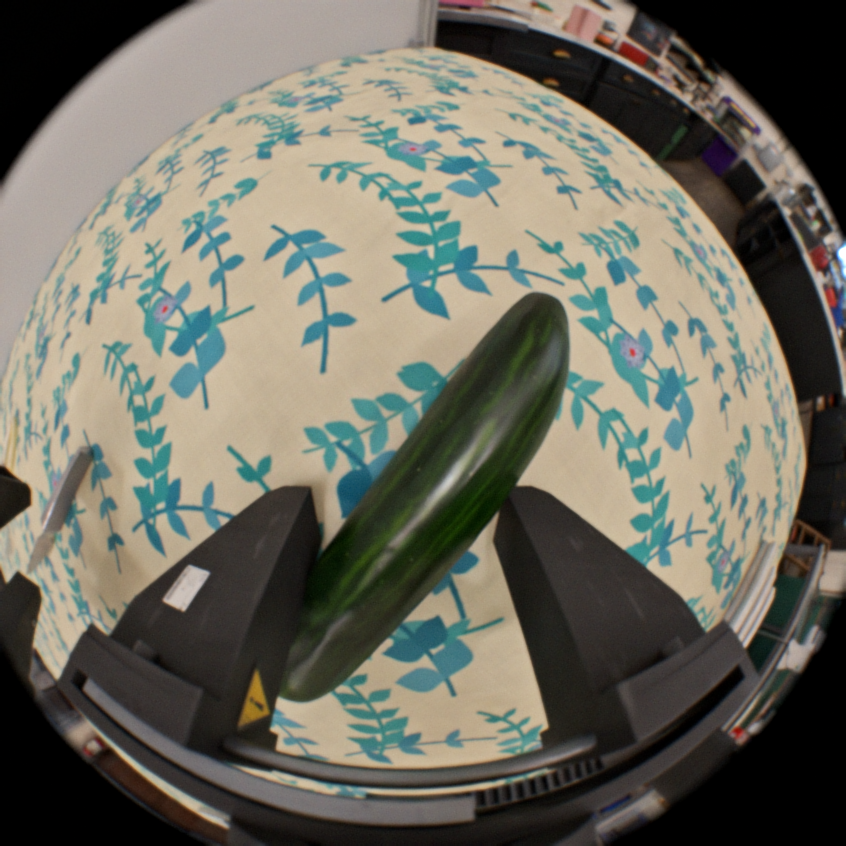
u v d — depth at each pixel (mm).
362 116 144
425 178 133
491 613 106
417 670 101
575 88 455
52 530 89
